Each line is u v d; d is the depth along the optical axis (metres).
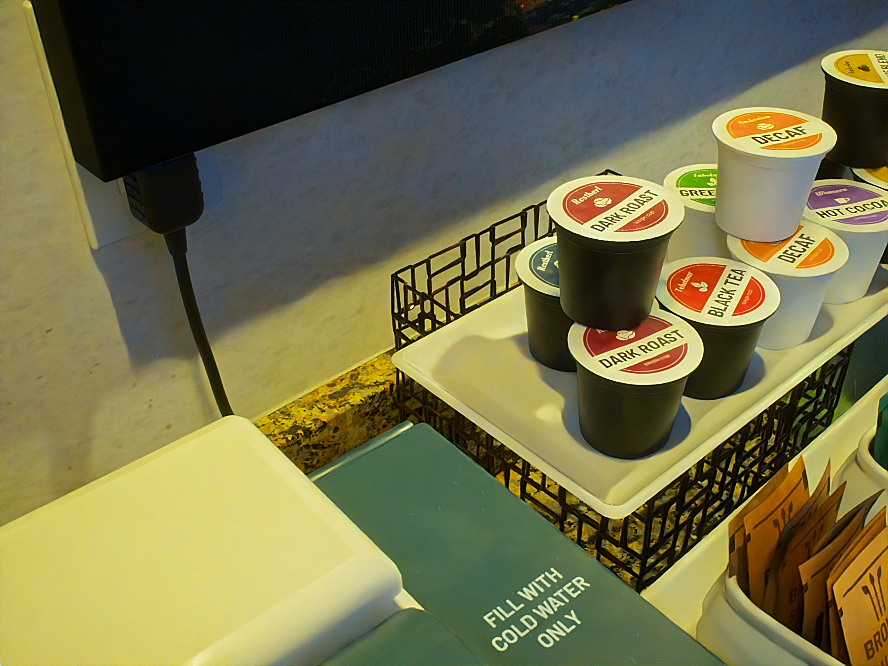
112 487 0.274
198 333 0.481
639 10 0.642
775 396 0.385
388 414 0.601
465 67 0.556
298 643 0.238
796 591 0.327
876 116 0.456
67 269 0.441
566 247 0.357
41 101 0.400
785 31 0.782
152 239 0.465
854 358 0.862
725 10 0.710
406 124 0.544
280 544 0.255
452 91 0.558
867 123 0.459
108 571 0.249
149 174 0.417
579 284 0.361
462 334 0.431
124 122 0.388
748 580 0.334
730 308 0.381
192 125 0.409
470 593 0.272
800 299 0.411
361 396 0.579
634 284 0.356
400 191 0.565
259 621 0.236
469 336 0.432
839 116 0.466
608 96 0.660
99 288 0.457
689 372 0.349
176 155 0.410
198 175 0.436
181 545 0.256
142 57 0.381
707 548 0.385
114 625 0.235
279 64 0.425
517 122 0.608
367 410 0.585
